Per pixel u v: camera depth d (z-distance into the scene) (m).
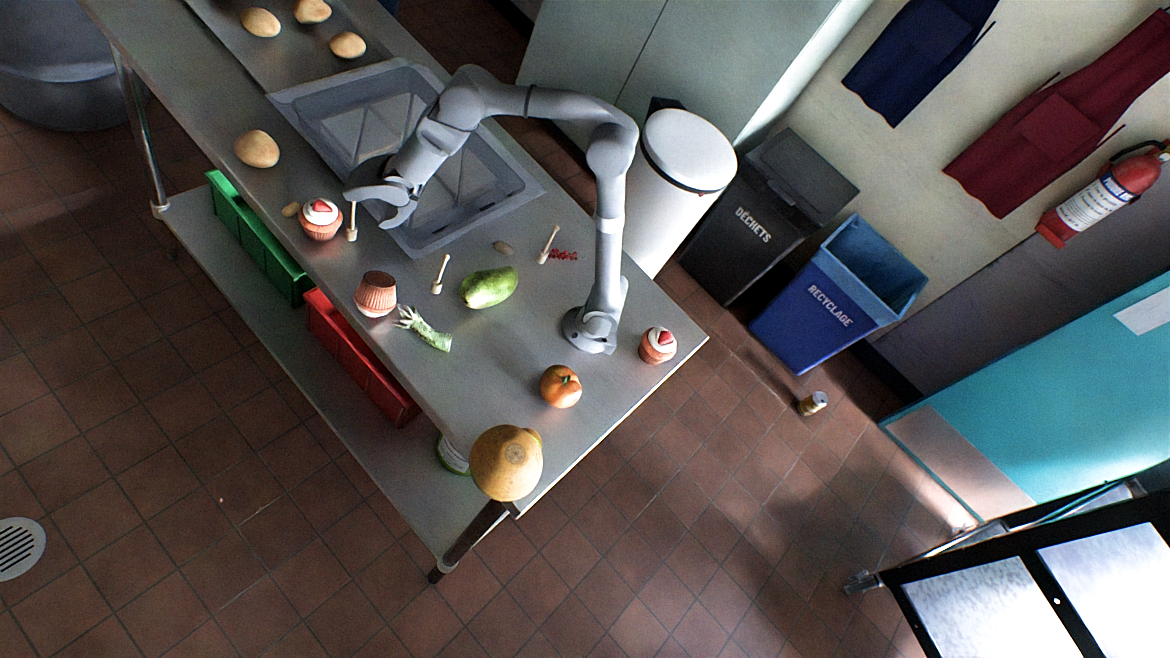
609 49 2.457
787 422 2.530
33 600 1.465
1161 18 1.692
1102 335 1.972
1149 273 2.016
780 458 2.424
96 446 1.669
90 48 1.943
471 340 1.168
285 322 1.760
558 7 2.524
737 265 2.564
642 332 1.318
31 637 1.431
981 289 2.378
